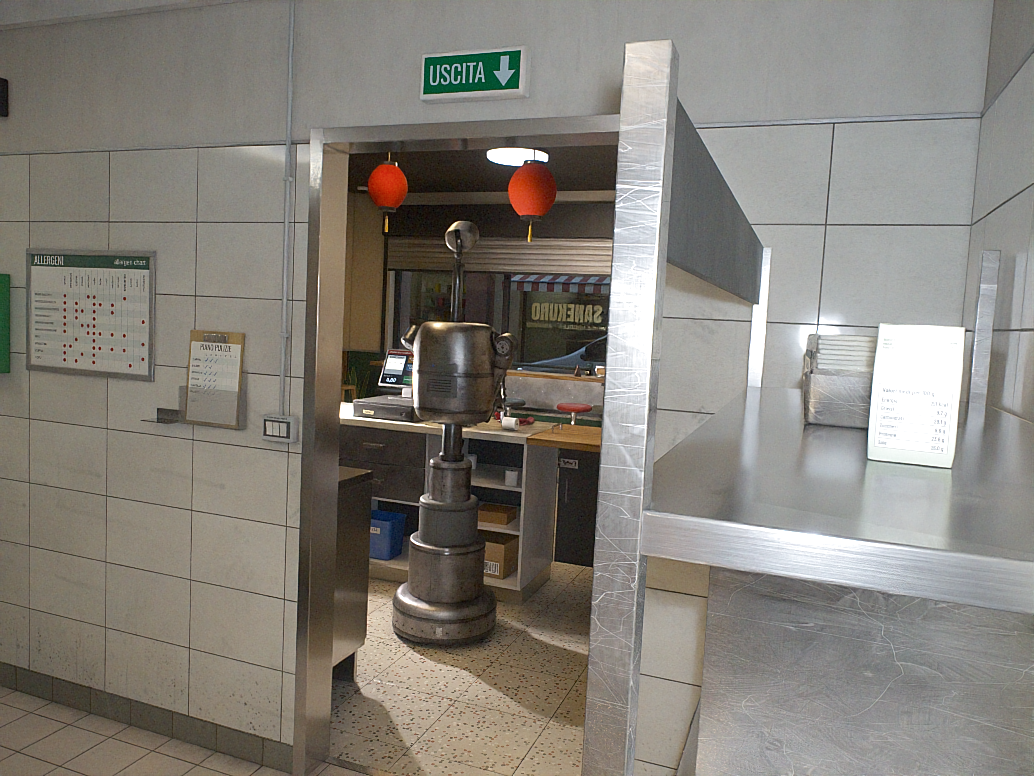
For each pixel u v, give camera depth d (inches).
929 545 17.39
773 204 78.30
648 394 19.11
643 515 19.39
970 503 22.12
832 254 76.61
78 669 116.93
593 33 83.96
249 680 105.45
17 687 121.80
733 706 34.88
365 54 93.97
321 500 101.86
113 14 106.36
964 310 72.41
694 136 26.44
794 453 29.66
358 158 274.98
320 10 95.85
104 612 114.38
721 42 79.33
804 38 76.55
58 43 111.52
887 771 32.74
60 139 112.42
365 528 129.75
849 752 33.24
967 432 39.31
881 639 32.54
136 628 112.27
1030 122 53.99
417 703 124.36
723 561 18.75
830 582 17.93
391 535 179.85
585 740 20.19
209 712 108.28
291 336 99.98
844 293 76.42
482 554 151.16
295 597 101.96
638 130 18.82
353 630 128.60
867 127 74.89
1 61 115.76
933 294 73.67
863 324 75.96
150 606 111.08
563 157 256.08
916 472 26.80
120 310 109.75
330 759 107.58
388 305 354.38
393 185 213.39
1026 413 49.27
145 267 107.68
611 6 83.11
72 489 115.33
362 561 129.64
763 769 34.56
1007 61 63.33
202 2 100.54
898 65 73.77
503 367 147.58
